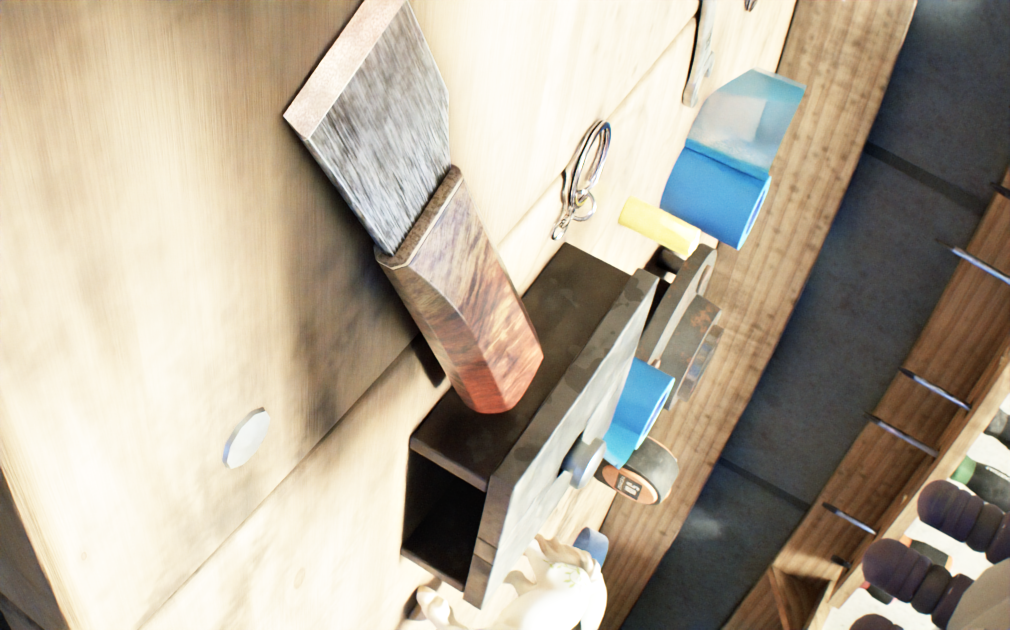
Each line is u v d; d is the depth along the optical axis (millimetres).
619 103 403
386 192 238
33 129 147
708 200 543
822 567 1032
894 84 726
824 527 999
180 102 173
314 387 273
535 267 401
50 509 195
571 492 824
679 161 552
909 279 807
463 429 365
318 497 316
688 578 1234
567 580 511
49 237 161
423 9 229
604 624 1367
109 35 152
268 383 249
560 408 361
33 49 140
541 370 379
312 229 232
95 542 215
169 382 211
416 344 327
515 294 313
